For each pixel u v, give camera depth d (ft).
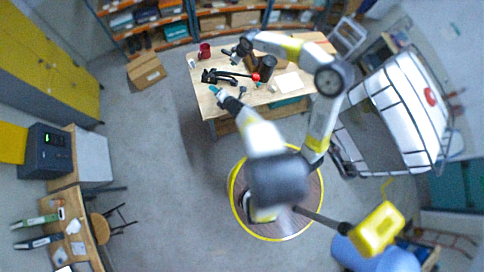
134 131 5.535
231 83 3.362
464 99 3.014
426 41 3.803
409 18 3.804
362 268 3.535
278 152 0.888
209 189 5.432
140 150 5.426
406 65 3.008
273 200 0.758
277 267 5.068
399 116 2.776
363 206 5.868
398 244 5.388
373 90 3.106
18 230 1.595
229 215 5.322
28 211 2.058
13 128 1.668
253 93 3.412
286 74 3.615
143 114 5.700
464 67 2.607
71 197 2.651
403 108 2.652
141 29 4.679
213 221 5.225
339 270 5.194
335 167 6.071
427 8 2.988
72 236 2.455
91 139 4.223
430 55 3.908
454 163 4.077
